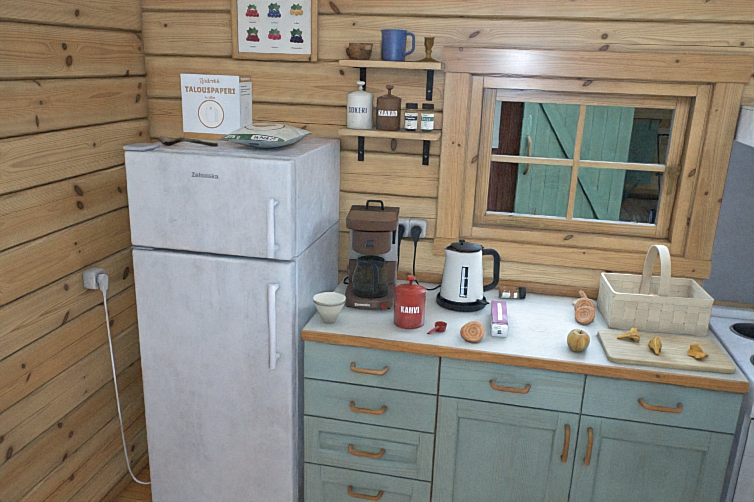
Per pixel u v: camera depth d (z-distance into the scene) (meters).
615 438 1.965
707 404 1.875
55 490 2.251
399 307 2.094
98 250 2.368
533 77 2.269
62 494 2.291
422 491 2.158
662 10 2.130
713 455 1.914
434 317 2.206
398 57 2.241
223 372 2.152
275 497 2.252
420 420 2.085
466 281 2.247
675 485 1.966
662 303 2.109
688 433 1.911
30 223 2.014
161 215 2.037
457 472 2.119
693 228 2.283
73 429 2.319
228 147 2.115
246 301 2.059
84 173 2.257
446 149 2.385
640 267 2.356
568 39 2.213
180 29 2.486
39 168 2.031
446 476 2.123
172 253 2.072
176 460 2.297
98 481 2.501
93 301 2.366
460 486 2.128
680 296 2.311
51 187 2.093
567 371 1.914
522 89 2.337
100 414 2.473
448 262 2.272
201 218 2.010
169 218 2.034
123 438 2.524
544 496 2.077
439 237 2.485
